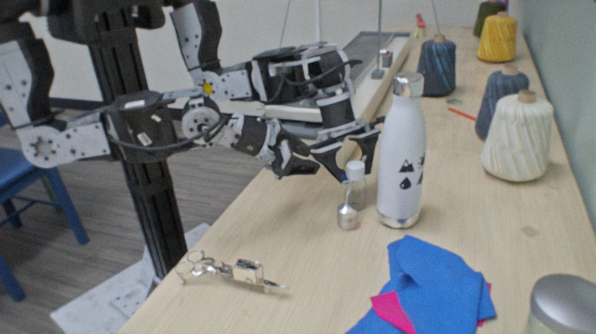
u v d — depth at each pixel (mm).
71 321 947
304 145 705
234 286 619
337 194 819
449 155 933
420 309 558
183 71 3002
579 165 878
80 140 588
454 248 666
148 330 557
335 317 560
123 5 635
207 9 747
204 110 594
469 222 722
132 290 1011
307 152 729
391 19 2355
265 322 559
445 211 753
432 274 605
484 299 559
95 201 2279
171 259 897
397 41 1595
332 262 652
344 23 2454
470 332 519
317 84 714
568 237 673
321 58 684
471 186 819
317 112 917
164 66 3037
